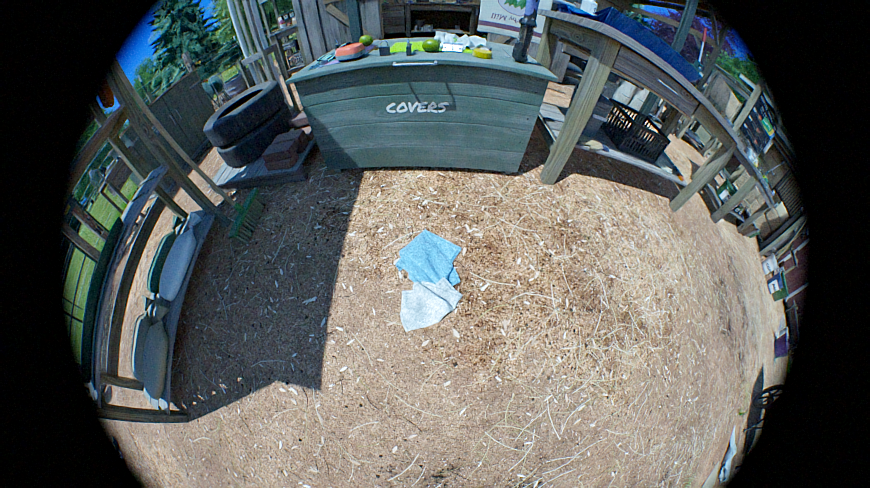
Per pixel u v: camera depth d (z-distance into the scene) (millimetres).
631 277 818
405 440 547
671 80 359
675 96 408
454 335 724
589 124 875
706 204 1211
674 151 1676
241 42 702
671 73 318
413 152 971
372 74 621
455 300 762
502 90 668
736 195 708
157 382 326
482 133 860
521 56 579
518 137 858
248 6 470
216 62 8564
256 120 861
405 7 2415
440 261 827
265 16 2234
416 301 750
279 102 963
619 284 804
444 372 664
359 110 759
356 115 780
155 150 358
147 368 317
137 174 399
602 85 530
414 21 2828
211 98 1723
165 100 727
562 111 1077
